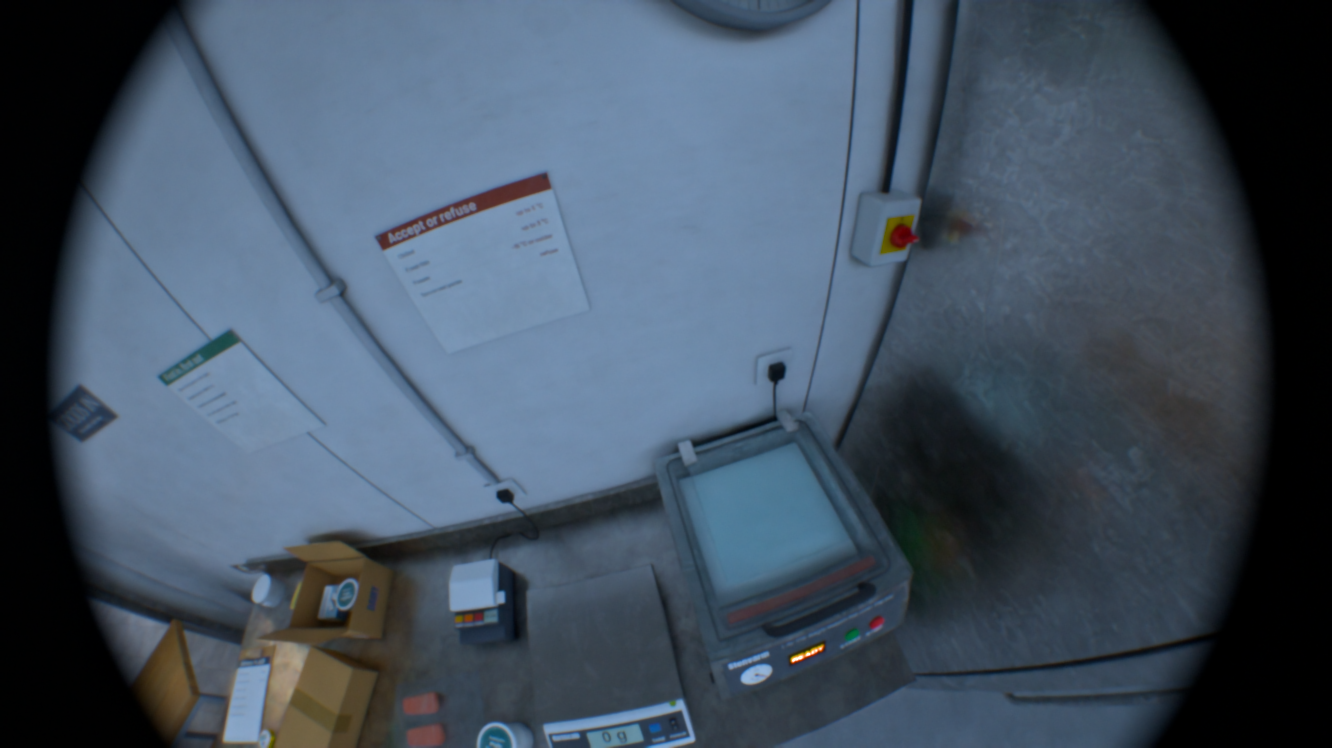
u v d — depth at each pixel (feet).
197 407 1.326
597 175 1.322
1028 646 1.273
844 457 3.372
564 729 1.718
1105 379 0.876
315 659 1.919
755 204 1.568
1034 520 1.291
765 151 1.392
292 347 1.373
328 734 1.492
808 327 2.236
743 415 2.734
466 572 2.497
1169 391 0.626
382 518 2.595
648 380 2.213
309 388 1.562
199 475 1.667
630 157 1.302
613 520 3.100
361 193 1.071
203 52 0.488
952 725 2.810
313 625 2.297
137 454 1.320
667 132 1.261
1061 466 1.125
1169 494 0.630
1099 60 0.526
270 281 1.128
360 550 2.794
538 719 1.716
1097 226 0.775
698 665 2.129
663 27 0.973
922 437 2.157
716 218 1.579
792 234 1.726
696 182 1.437
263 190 0.854
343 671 1.876
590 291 1.692
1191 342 0.532
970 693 3.011
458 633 2.422
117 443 1.189
